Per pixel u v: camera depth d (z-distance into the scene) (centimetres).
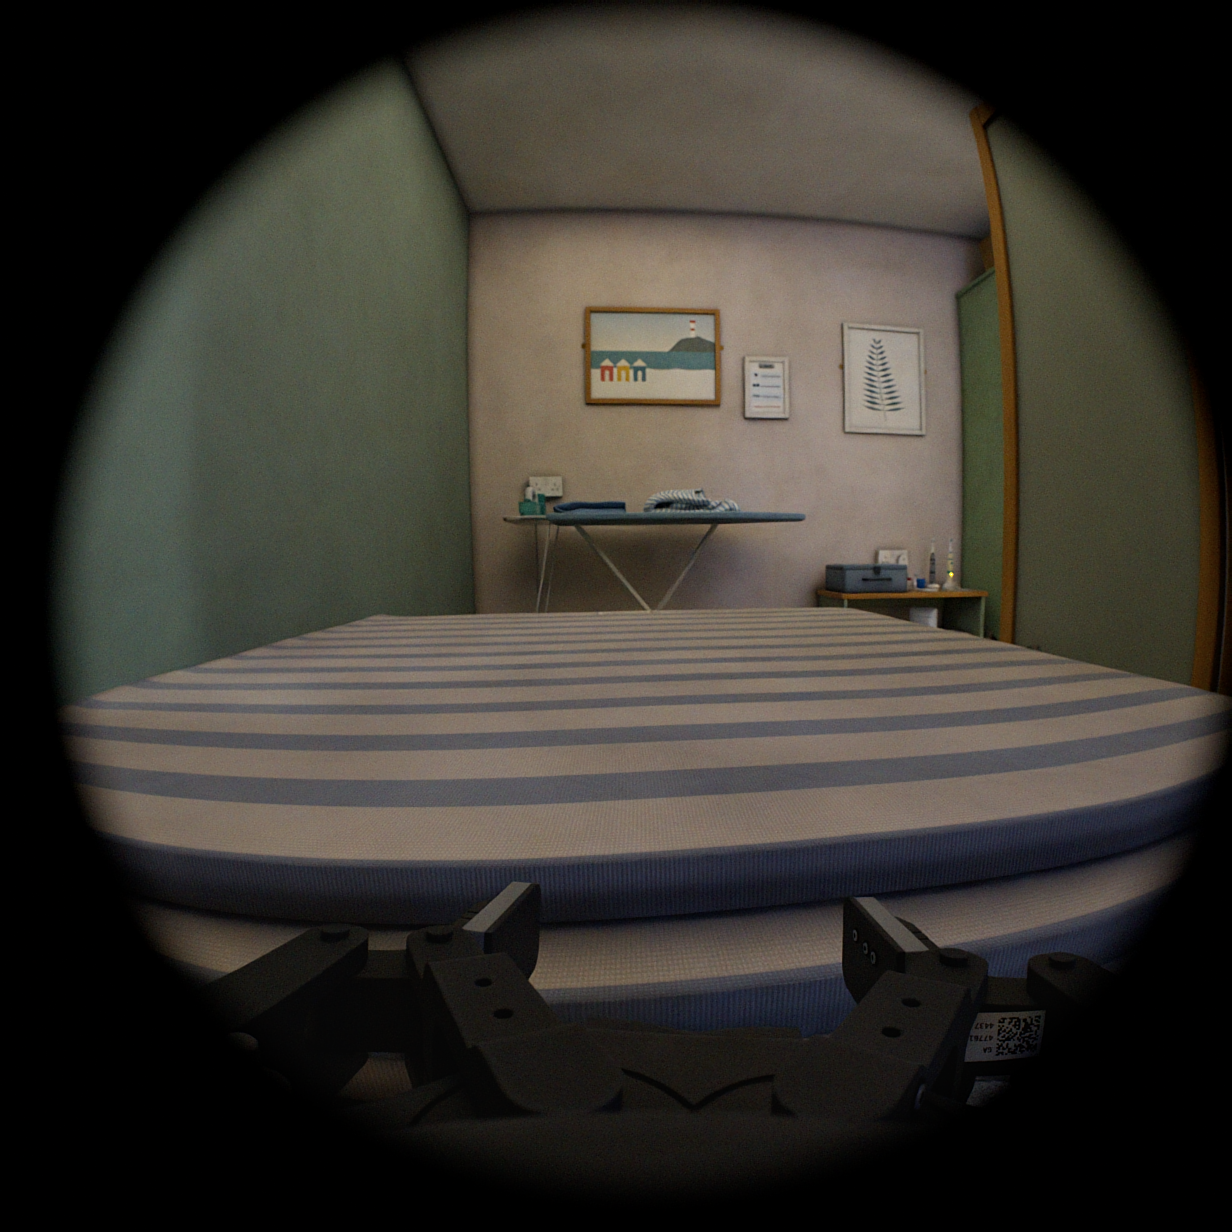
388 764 28.6
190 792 23.6
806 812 22.8
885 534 250.9
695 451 242.5
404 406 161.2
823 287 238.9
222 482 81.1
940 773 26.1
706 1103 5.2
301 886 17.8
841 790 24.8
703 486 244.1
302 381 104.2
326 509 115.8
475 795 24.9
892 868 19.7
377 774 27.2
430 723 36.0
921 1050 5.2
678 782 26.2
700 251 234.4
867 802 23.4
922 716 35.6
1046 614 88.5
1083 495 79.1
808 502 247.5
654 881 19.0
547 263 231.2
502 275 230.5
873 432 244.7
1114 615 73.7
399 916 18.2
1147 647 67.5
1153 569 66.3
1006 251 90.3
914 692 41.9
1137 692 37.9
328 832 20.9
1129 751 26.6
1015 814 20.9
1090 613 78.5
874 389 243.8
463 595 225.0
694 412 240.9
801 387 242.5
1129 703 35.4
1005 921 17.6
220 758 28.4
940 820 21.1
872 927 10.6
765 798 24.3
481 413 235.7
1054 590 86.5
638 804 24.0
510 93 157.2
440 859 19.0
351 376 126.0
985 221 223.8
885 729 33.3
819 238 236.6
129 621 61.7
